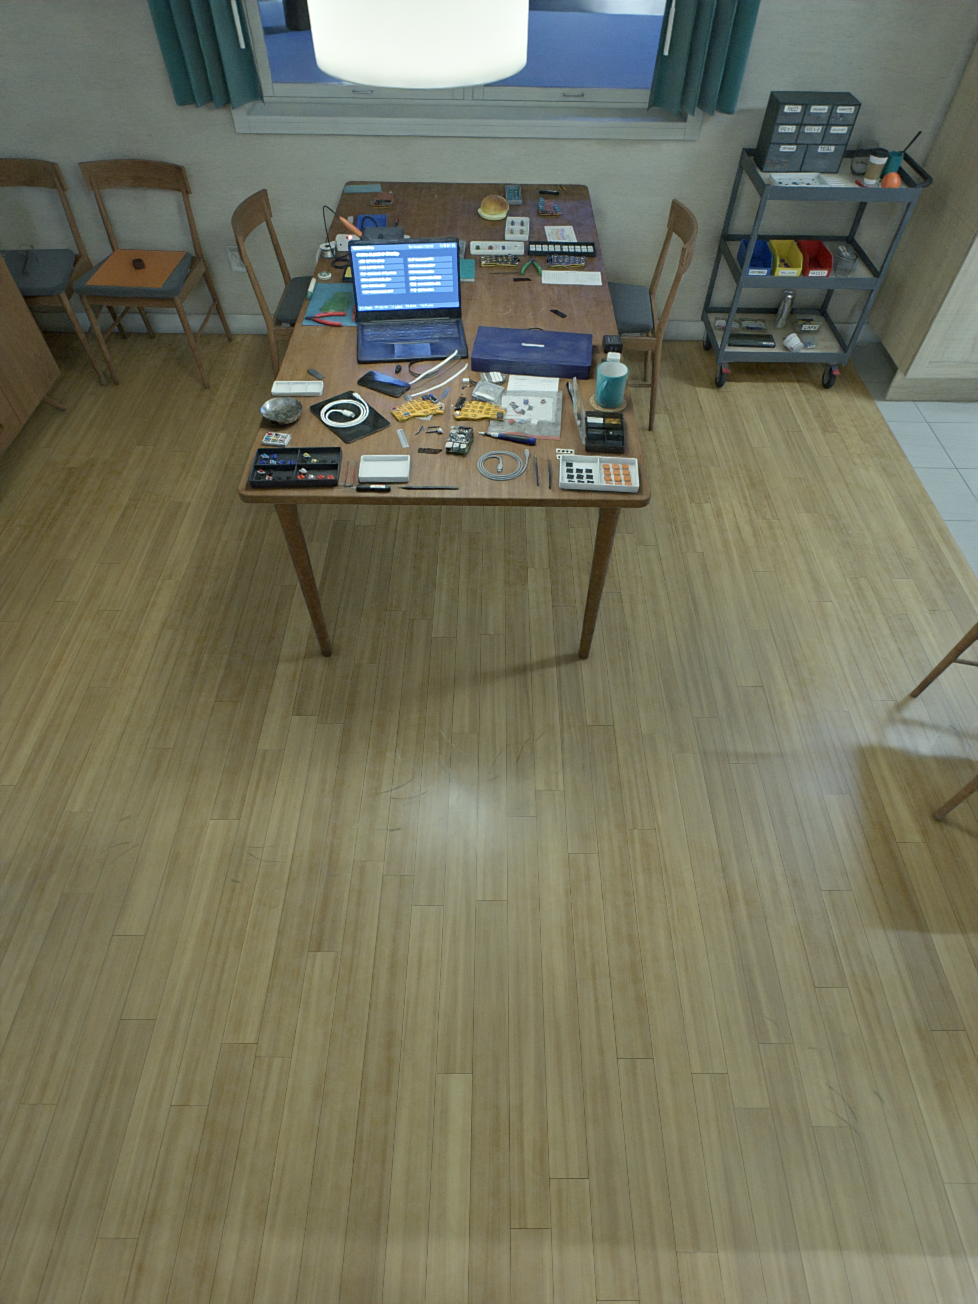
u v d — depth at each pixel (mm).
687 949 1770
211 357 3459
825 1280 1388
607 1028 1658
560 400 1940
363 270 2075
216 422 3127
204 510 2766
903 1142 1528
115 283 2949
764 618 2454
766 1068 1612
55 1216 1434
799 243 3036
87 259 3214
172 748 2107
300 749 2110
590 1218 1443
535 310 2251
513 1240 1420
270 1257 1399
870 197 2710
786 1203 1461
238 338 3574
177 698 2218
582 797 2025
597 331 2174
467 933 1788
